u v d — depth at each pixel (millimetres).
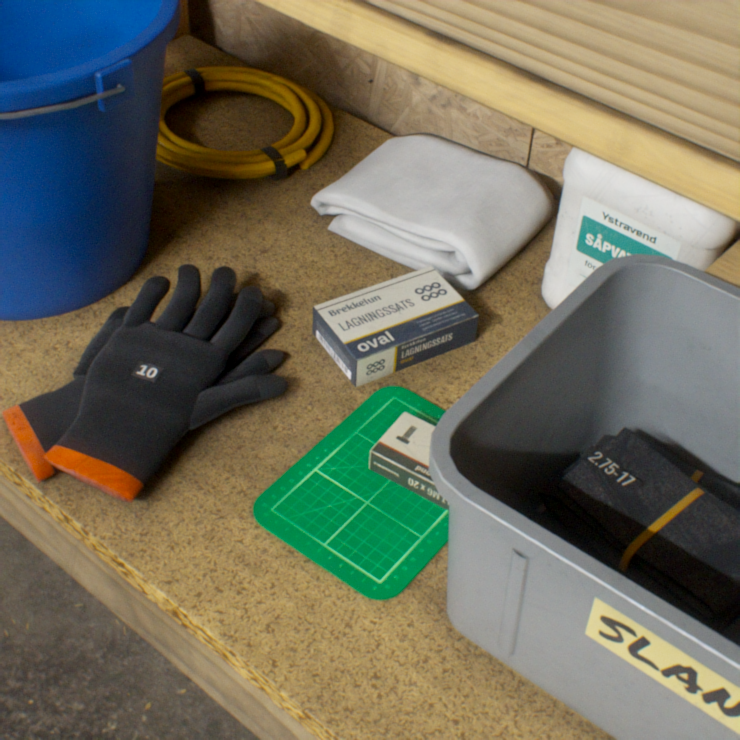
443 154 1151
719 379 833
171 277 1044
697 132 336
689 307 824
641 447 806
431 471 675
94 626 1020
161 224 1103
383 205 1080
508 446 769
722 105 327
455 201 1078
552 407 810
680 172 350
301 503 852
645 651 642
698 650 589
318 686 743
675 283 822
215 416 891
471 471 733
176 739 944
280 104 1268
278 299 1029
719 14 314
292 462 885
